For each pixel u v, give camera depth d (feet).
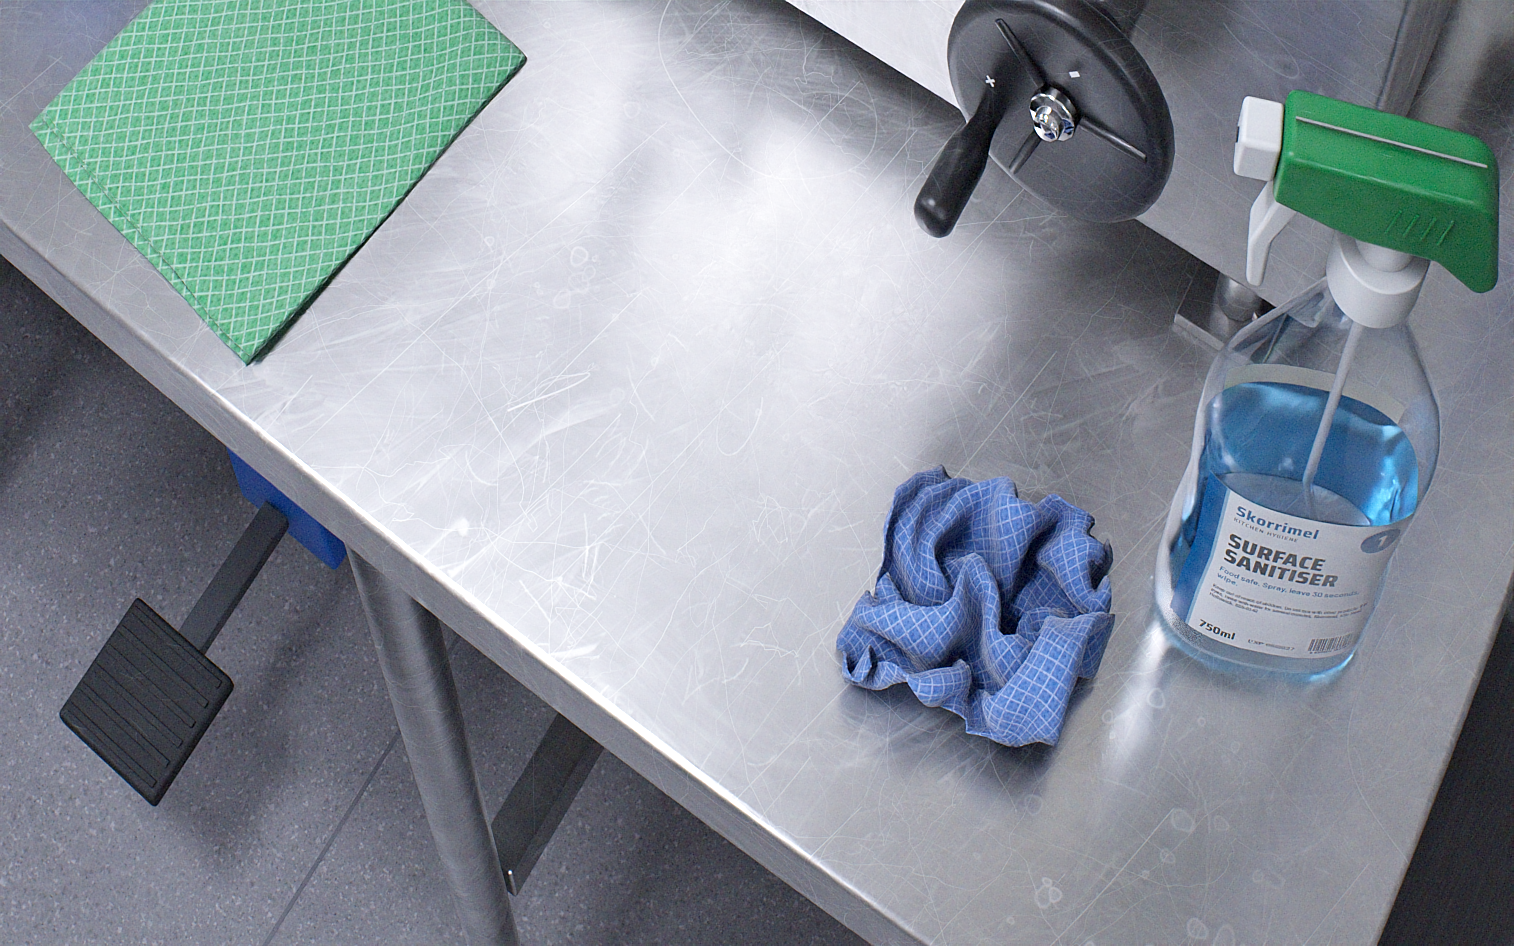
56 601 5.761
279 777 5.504
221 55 3.387
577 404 3.072
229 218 3.233
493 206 3.243
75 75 3.380
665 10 3.419
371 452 3.038
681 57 3.373
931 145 3.280
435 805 4.175
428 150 3.282
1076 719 2.809
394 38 3.396
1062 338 3.106
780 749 2.802
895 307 3.140
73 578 5.797
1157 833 2.722
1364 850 2.693
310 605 5.757
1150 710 2.811
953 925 2.671
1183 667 2.840
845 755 2.795
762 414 3.057
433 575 2.944
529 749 5.541
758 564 2.940
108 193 3.258
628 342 3.121
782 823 2.750
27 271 3.312
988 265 3.171
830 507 2.981
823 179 3.254
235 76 3.366
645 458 3.026
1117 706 2.816
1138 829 2.727
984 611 2.793
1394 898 2.661
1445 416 3.016
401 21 3.411
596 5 3.427
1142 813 2.738
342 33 3.403
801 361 3.099
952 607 2.772
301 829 5.430
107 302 3.169
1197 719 2.801
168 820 5.440
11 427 6.039
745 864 5.370
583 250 3.201
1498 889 2.699
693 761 2.797
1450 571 2.892
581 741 4.832
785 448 3.029
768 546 2.953
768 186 3.250
